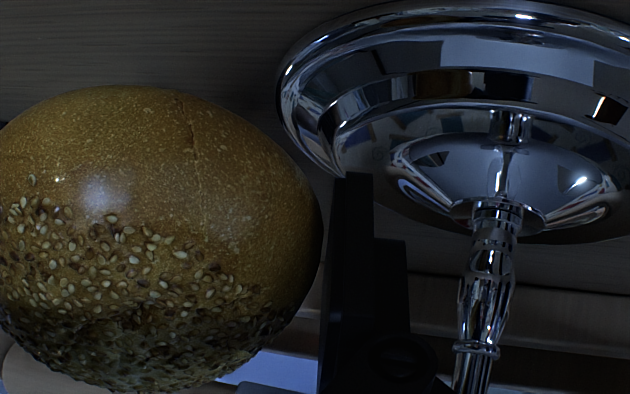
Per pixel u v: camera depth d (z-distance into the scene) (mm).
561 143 212
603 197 235
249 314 148
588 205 238
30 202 134
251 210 140
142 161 133
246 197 139
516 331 396
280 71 240
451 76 204
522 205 232
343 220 146
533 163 221
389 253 150
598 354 388
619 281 370
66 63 278
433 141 229
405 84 212
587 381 516
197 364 154
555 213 237
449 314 410
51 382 495
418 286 421
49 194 133
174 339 147
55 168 133
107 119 134
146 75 274
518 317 398
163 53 256
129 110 135
